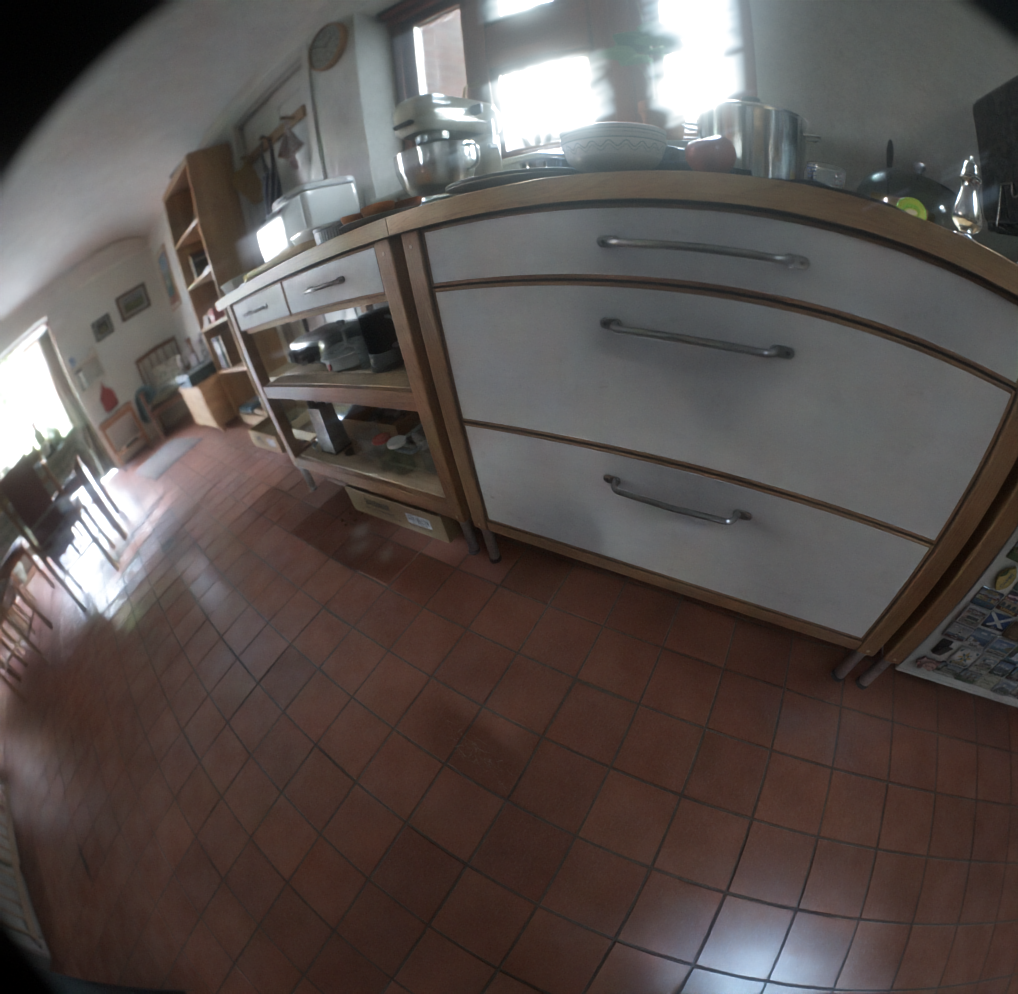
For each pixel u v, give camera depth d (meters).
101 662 0.871
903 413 0.387
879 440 0.431
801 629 0.738
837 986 0.320
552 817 0.661
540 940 0.490
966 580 0.457
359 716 0.818
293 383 1.045
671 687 0.839
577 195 0.382
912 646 0.602
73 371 1.568
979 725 0.609
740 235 0.353
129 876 0.375
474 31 0.544
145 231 1.551
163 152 0.713
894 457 0.432
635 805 0.667
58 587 1.234
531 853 0.612
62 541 0.889
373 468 1.210
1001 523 0.368
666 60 0.552
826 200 0.262
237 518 1.437
